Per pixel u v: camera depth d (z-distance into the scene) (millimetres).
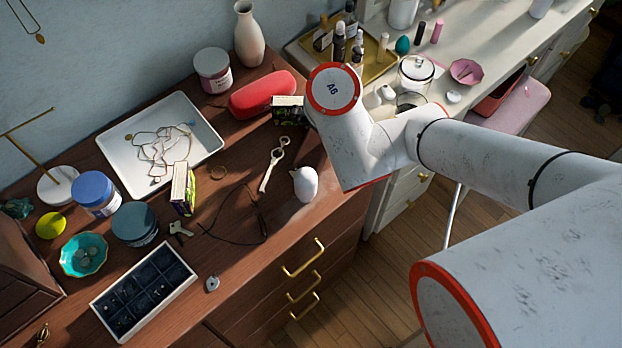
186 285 813
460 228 1792
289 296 1189
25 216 885
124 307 790
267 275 947
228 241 861
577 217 296
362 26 1272
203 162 948
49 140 929
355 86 649
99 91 931
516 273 270
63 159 952
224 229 877
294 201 905
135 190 912
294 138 976
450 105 1141
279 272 996
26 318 776
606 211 294
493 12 1300
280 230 876
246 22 959
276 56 1087
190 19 965
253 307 1067
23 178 931
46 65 809
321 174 934
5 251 696
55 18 760
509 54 1223
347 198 908
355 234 1270
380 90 1164
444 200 1851
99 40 848
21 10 713
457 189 635
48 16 750
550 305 258
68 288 822
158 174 930
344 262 1456
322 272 1324
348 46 1231
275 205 901
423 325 354
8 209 875
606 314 260
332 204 902
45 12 742
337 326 1615
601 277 266
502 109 1515
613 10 2269
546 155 434
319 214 891
